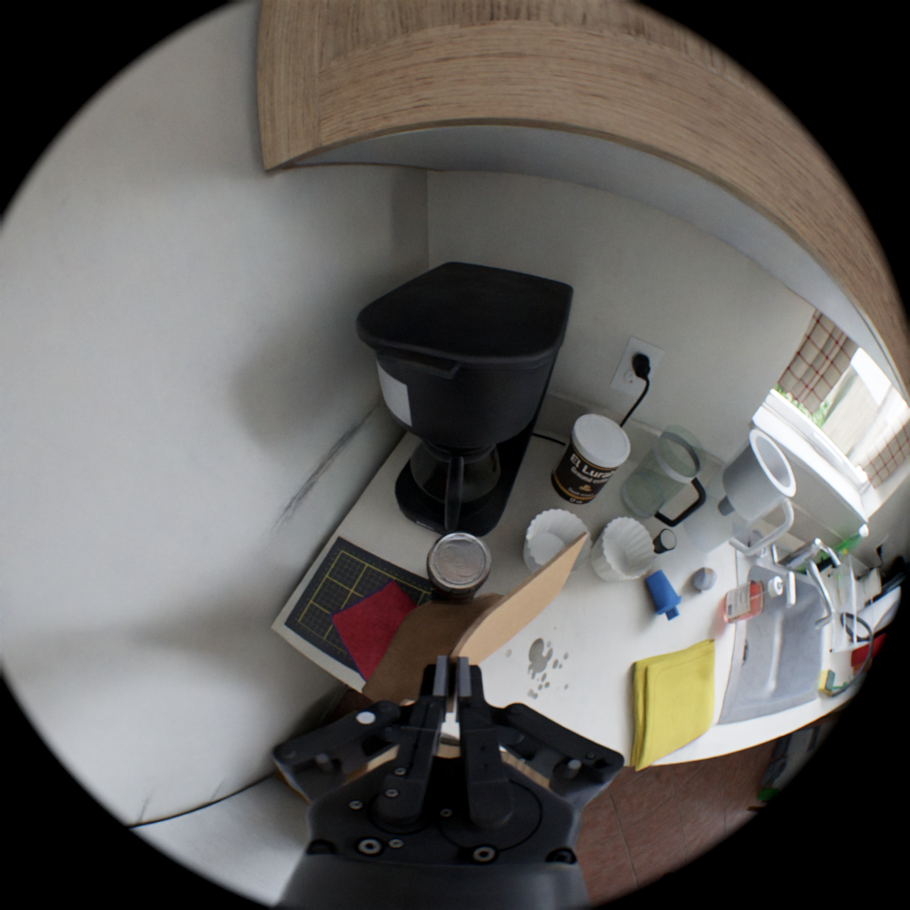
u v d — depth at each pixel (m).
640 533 0.377
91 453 0.100
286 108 0.076
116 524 0.126
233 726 0.268
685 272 0.255
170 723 0.135
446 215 0.375
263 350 0.240
